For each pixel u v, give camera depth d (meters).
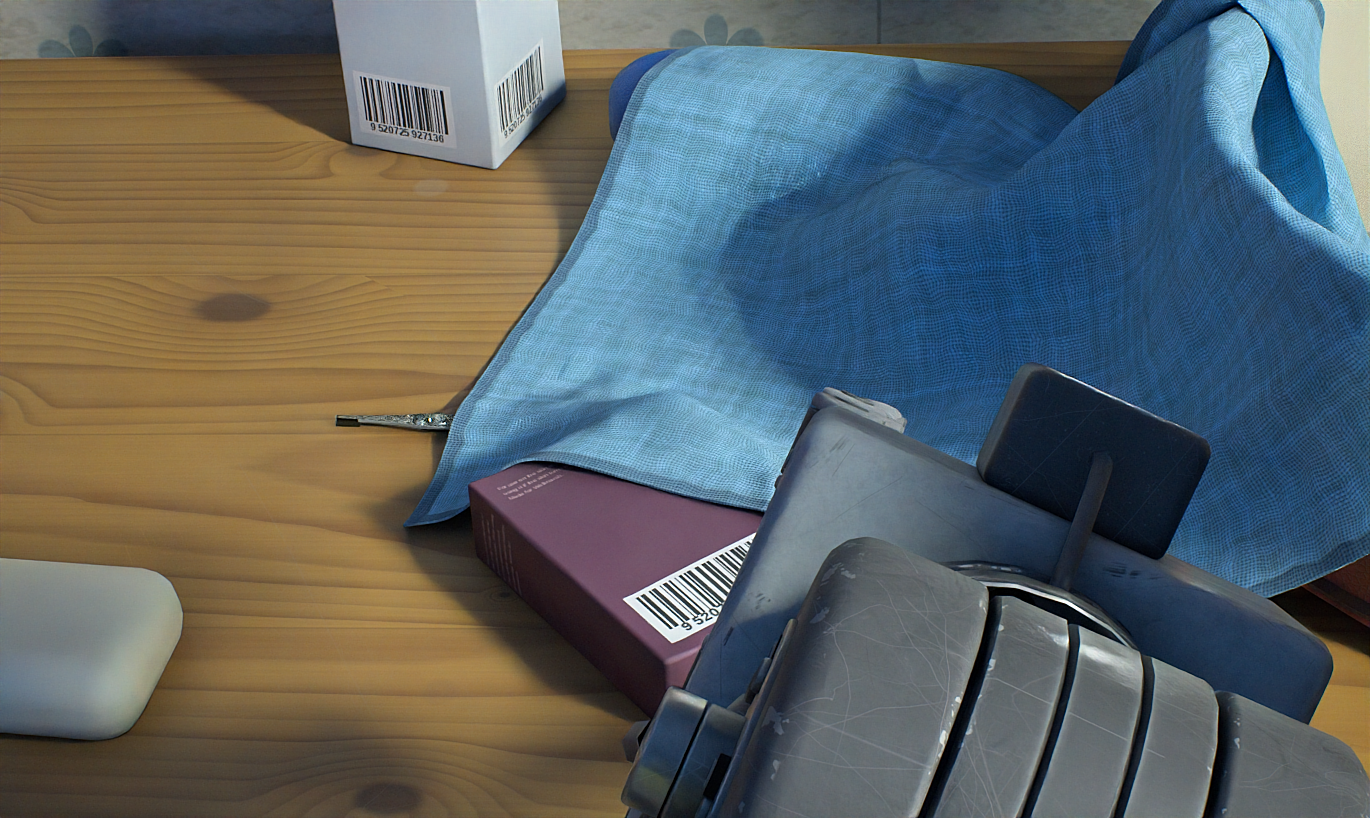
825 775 0.263
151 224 0.885
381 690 0.676
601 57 0.971
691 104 0.862
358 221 0.879
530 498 0.697
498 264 0.851
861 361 0.782
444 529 0.732
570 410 0.758
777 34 0.994
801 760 0.264
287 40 1.010
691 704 0.294
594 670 0.678
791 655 0.273
